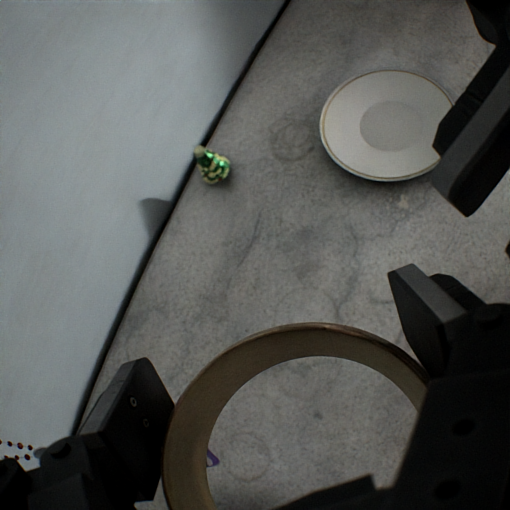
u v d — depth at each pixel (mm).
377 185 453
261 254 473
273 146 515
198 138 563
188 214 525
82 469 64
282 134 517
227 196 514
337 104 488
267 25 608
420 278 94
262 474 392
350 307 420
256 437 407
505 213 393
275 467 390
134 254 523
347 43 535
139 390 103
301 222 469
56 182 390
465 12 490
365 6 550
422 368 94
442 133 83
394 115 468
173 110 504
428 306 80
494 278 378
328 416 391
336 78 519
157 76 461
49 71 335
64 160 390
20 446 228
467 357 58
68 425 488
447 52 478
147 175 502
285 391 414
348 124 479
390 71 477
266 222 484
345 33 542
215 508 109
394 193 443
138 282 545
